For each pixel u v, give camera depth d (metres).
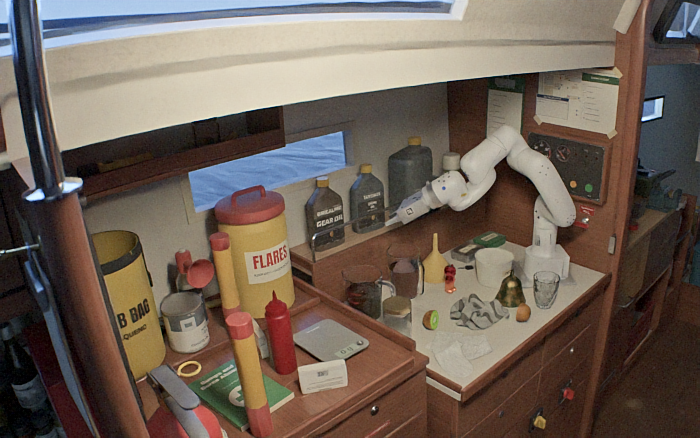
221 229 1.342
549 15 1.249
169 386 0.576
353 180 1.875
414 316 1.620
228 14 0.796
